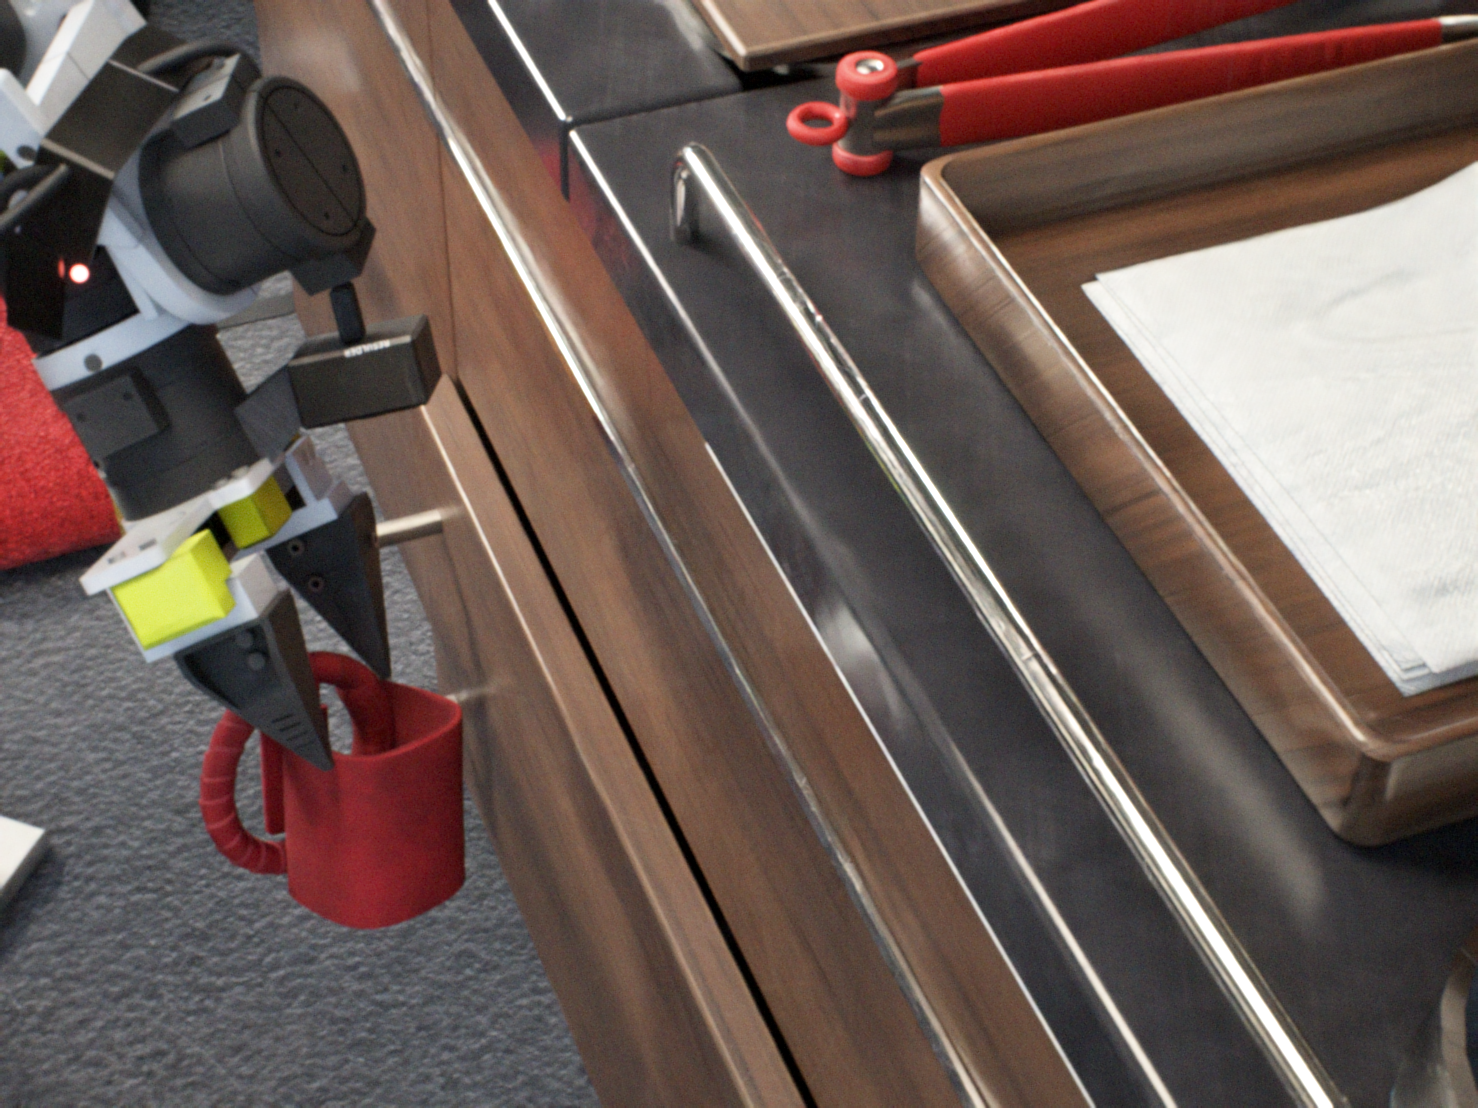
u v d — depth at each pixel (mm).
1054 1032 504
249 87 760
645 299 654
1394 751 487
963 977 611
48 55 760
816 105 667
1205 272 630
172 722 1198
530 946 1106
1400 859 506
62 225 741
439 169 957
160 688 1214
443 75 908
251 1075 1055
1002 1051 597
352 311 801
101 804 1161
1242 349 606
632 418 776
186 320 783
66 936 1106
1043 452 594
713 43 716
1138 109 681
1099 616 554
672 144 682
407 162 1010
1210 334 610
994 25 721
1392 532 560
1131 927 492
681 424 726
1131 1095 473
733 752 761
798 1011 765
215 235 760
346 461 1335
